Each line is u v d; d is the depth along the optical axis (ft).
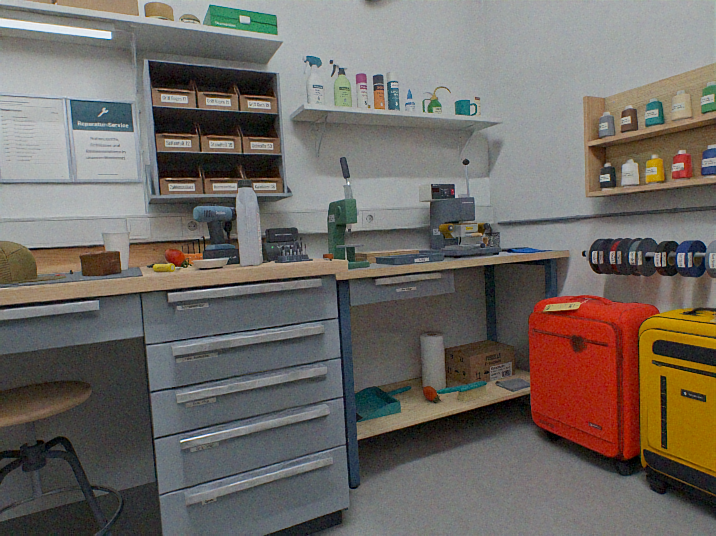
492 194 8.737
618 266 6.025
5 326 3.685
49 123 5.714
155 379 4.180
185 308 4.267
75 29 5.178
